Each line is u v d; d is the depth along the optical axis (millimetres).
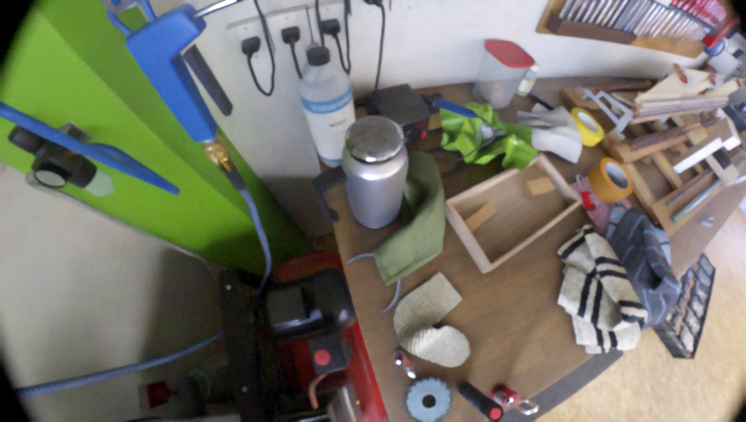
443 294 390
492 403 222
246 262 858
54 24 112
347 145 271
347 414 480
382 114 449
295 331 539
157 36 113
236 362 417
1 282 217
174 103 163
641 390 943
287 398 543
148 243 711
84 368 342
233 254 754
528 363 341
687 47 608
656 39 556
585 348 345
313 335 582
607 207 468
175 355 323
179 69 143
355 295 392
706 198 472
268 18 327
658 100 465
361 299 390
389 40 468
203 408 441
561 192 475
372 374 702
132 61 232
